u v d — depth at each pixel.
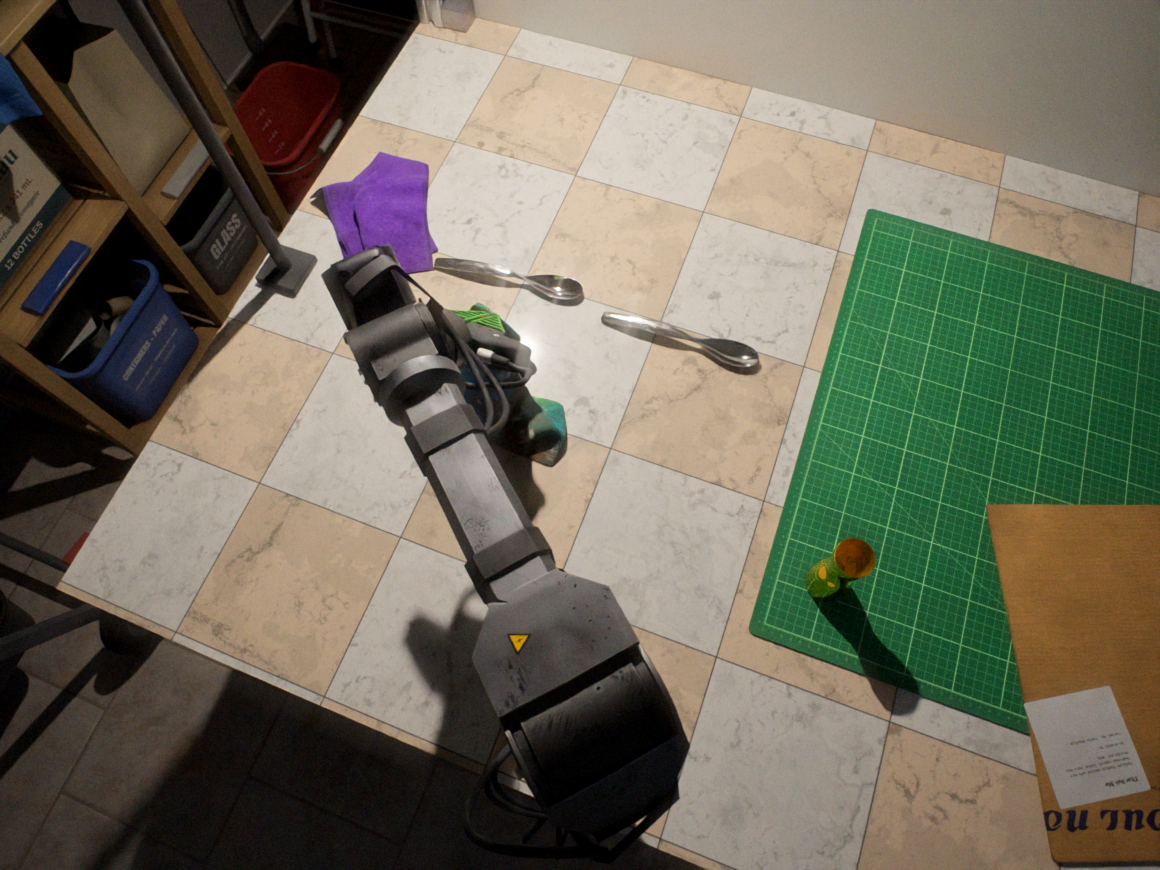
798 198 1.051
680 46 1.119
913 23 0.961
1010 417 0.913
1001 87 0.991
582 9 1.124
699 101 1.126
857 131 1.097
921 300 0.980
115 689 1.594
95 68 1.414
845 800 0.756
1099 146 1.010
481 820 1.483
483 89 1.145
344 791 1.508
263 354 0.972
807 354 0.955
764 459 0.901
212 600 0.849
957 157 1.075
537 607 0.406
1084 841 0.731
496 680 0.390
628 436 0.916
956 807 0.751
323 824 1.485
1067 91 0.962
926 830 0.743
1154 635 0.804
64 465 1.799
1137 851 0.726
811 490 0.882
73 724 1.567
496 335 0.673
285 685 0.812
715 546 0.861
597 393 0.940
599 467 0.902
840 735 0.780
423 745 0.785
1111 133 0.988
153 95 1.524
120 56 1.428
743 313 0.980
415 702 0.802
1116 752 0.760
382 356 0.503
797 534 0.862
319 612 0.842
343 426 0.930
